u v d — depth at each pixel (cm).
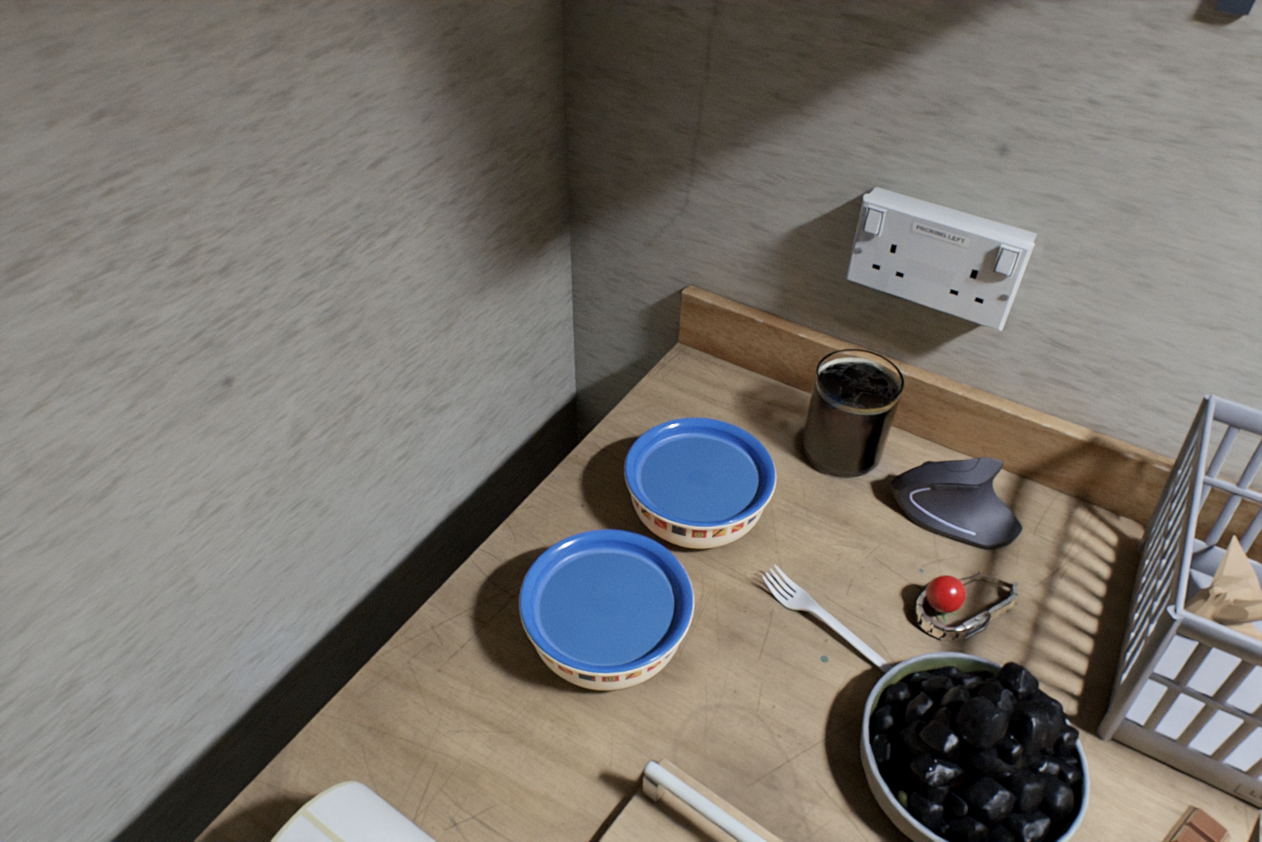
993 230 72.6
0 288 49.8
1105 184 67.4
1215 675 68.8
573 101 90.1
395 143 72.2
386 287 77.9
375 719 65.0
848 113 75.1
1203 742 64.6
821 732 65.1
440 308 85.8
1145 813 61.0
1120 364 75.1
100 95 50.5
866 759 60.6
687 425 81.7
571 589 68.9
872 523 80.3
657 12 79.2
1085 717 66.4
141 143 53.7
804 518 80.6
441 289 84.8
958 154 72.1
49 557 58.9
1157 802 61.6
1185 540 57.7
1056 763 58.9
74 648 63.4
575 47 86.1
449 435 95.6
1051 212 70.8
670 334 102.1
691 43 79.2
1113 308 72.6
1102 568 77.0
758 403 92.2
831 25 71.6
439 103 74.8
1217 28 58.1
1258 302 66.4
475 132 80.3
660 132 86.6
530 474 115.7
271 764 62.3
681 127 85.0
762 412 91.2
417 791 61.1
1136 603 70.4
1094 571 76.7
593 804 60.7
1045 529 80.2
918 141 73.3
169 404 62.7
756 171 83.4
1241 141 61.0
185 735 77.1
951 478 76.7
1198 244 66.3
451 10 71.9
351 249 72.4
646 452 80.2
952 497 78.0
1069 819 58.3
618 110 87.7
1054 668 69.5
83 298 54.2
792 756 63.6
